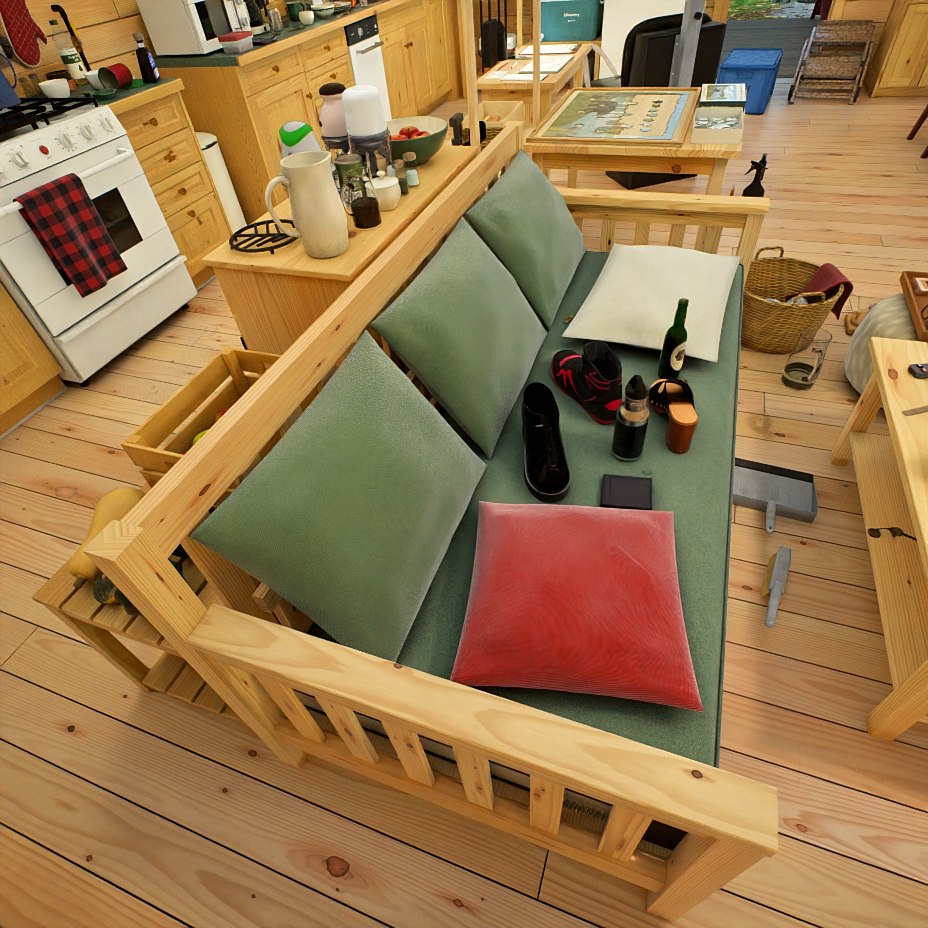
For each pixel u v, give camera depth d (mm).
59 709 1466
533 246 1666
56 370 2384
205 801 1284
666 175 3607
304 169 1203
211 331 2768
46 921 1150
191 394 1376
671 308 1577
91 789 1322
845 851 1128
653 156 2054
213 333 2748
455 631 1047
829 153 3769
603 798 744
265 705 1122
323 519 908
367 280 1210
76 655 1572
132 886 1181
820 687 1354
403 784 1104
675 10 4405
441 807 1239
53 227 2113
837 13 4610
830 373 2170
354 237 1422
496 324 1365
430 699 778
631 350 1624
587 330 1608
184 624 865
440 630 1051
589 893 1113
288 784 1296
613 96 2488
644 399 1200
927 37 4194
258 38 3181
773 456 1891
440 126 1787
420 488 1044
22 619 1674
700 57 3190
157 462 1223
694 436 1358
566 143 2111
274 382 973
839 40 4590
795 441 1932
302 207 1258
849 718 1300
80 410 2387
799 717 1310
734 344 1611
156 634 1075
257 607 1066
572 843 989
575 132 2171
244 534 848
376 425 1027
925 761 1227
